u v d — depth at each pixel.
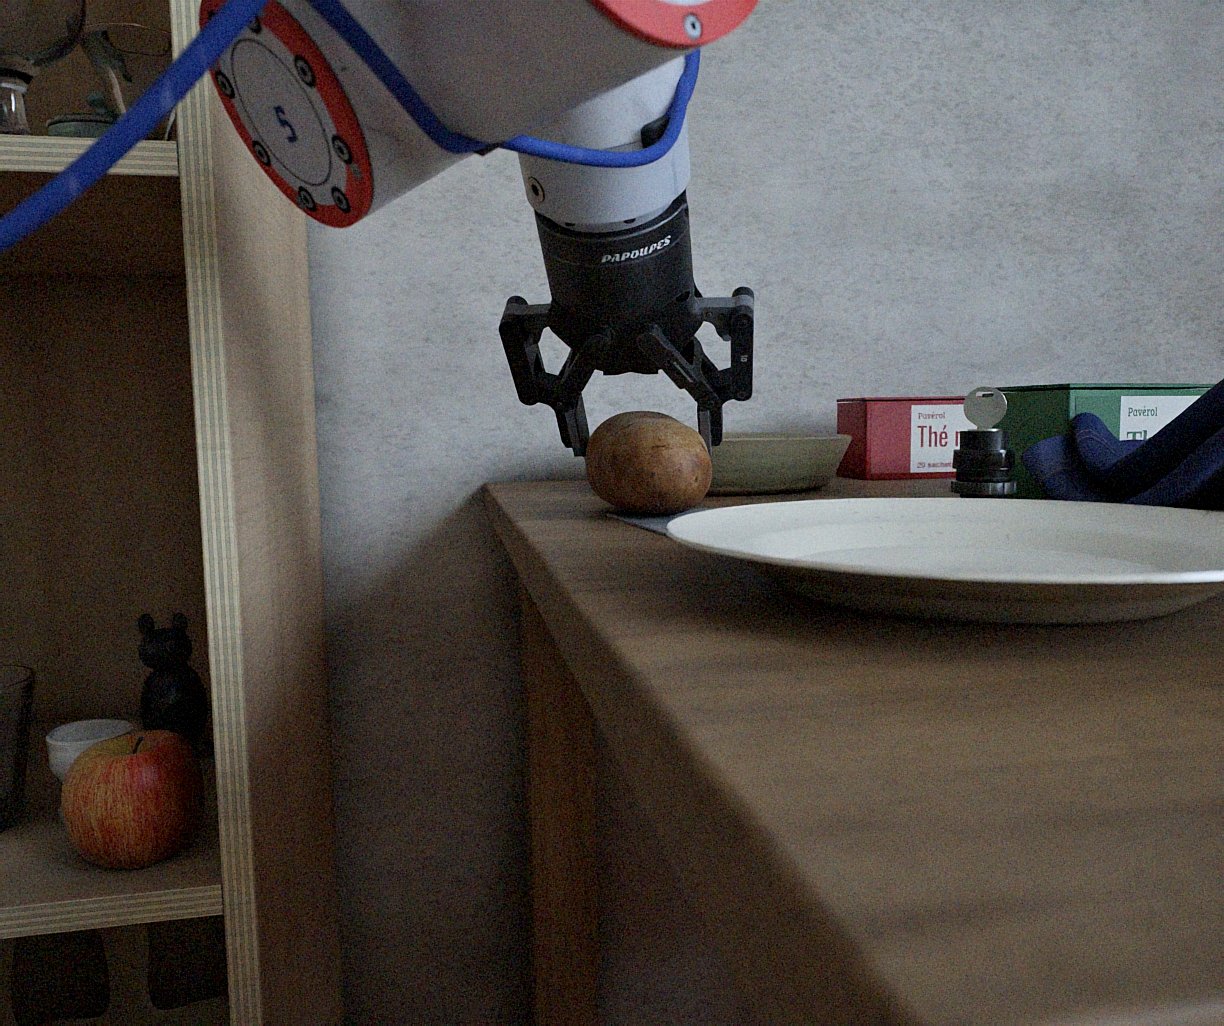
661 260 0.428
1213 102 0.977
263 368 0.584
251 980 0.514
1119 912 0.101
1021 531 0.351
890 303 0.926
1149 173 0.970
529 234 0.850
